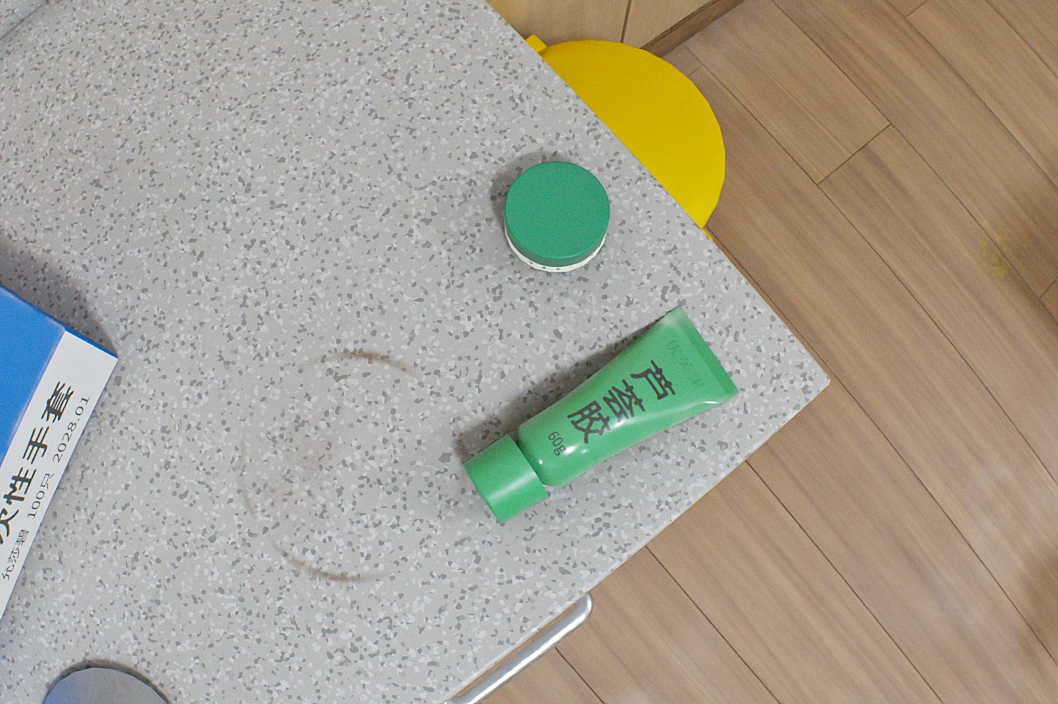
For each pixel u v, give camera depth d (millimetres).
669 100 989
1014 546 1246
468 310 446
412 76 473
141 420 433
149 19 483
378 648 411
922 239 1349
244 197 458
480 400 437
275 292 448
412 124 467
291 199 458
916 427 1287
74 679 397
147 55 477
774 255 1341
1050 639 1213
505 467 398
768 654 1218
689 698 1205
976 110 1401
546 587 418
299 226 455
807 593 1236
